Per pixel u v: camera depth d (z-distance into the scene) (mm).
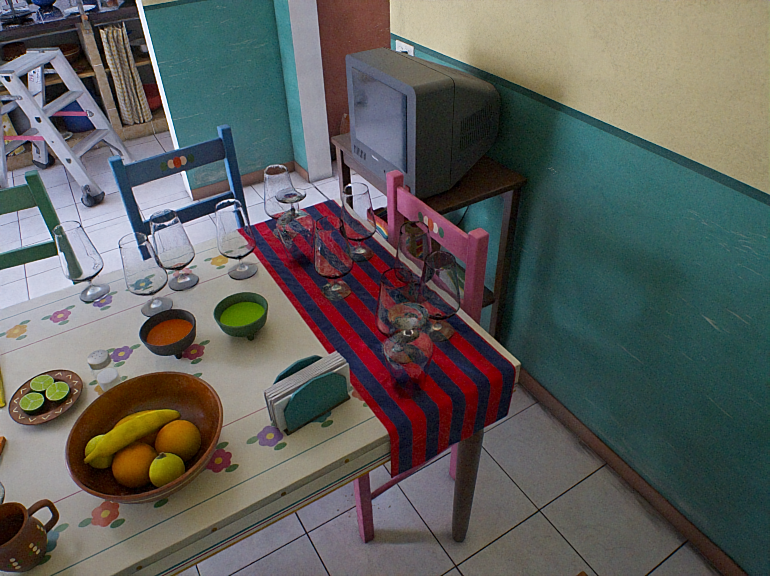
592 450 1841
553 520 1654
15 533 841
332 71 3229
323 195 3203
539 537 1615
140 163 1590
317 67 2955
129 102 3746
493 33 1574
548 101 1488
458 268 2040
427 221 1358
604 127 1360
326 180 3342
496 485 1752
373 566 1563
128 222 3035
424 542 1615
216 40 2798
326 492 1005
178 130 2939
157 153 3709
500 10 1518
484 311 2141
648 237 1362
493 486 1750
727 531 1454
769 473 1281
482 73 1675
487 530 1637
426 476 1785
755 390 1244
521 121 1605
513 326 2007
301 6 2736
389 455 1052
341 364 1033
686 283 1311
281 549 1607
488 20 1572
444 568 1553
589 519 1652
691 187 1213
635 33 1197
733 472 1374
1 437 999
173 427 931
